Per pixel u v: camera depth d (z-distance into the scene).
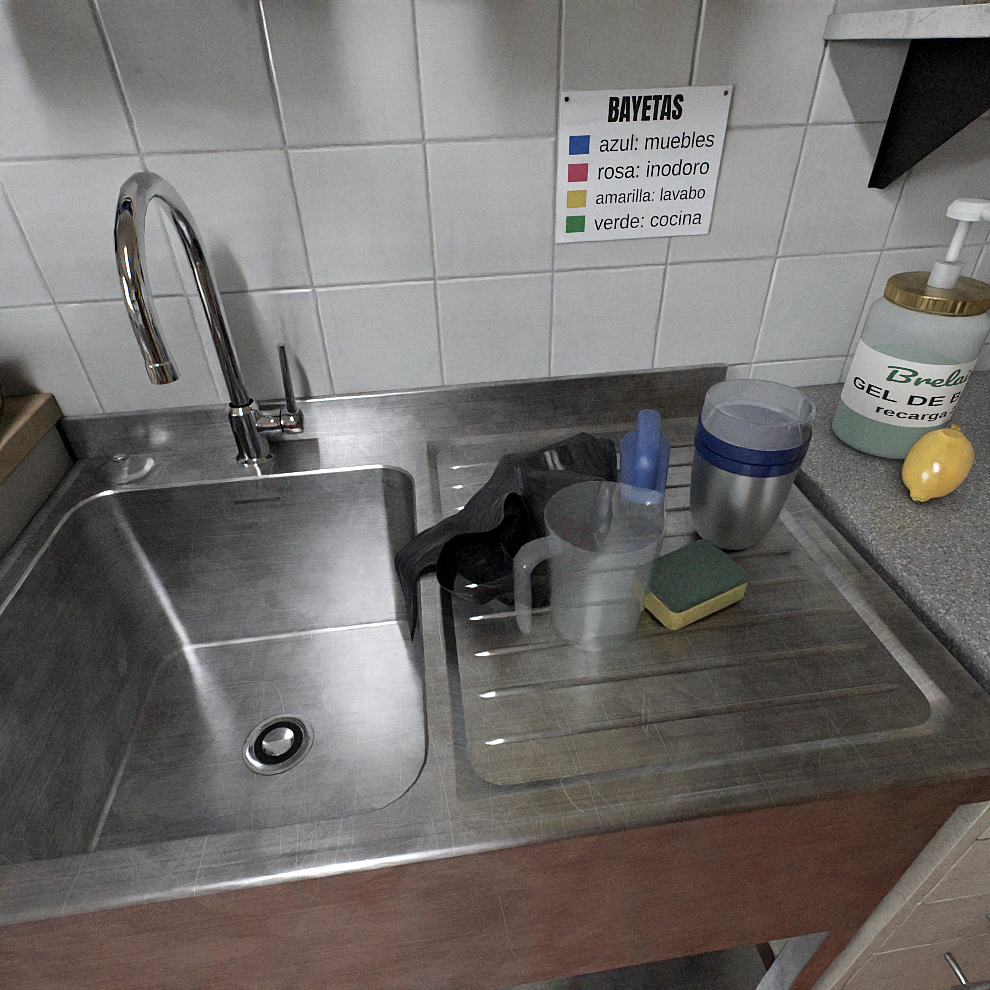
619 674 0.544
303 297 0.778
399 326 0.816
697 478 0.641
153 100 0.642
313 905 0.439
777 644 0.571
